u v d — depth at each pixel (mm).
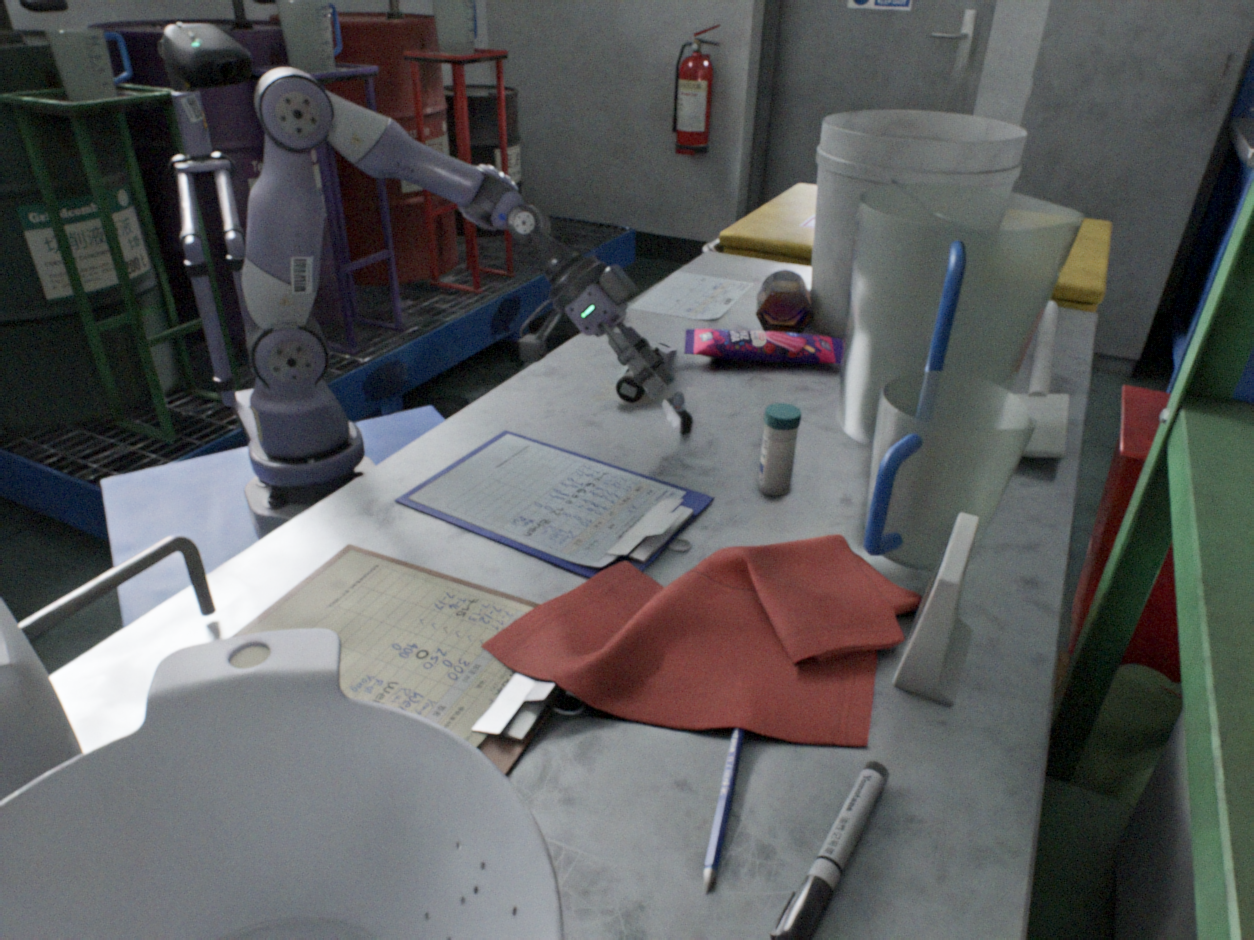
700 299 1272
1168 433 604
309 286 838
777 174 4023
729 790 509
